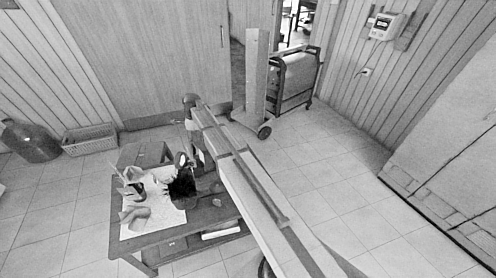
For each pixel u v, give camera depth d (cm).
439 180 146.4
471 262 146.4
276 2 324.3
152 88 218.7
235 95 314.5
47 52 174.1
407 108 198.7
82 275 136.4
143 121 241.7
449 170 139.0
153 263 125.7
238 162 55.5
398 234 158.8
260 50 197.1
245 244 151.5
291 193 185.1
